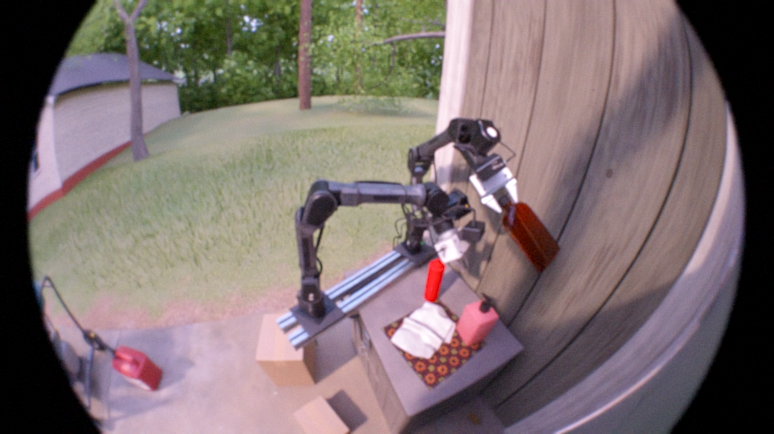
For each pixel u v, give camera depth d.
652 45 0.200
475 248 0.874
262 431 0.688
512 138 0.634
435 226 0.615
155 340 0.906
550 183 0.543
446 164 0.933
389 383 0.610
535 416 0.571
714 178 0.145
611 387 0.341
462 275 0.972
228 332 1.104
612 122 0.354
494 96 0.657
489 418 0.796
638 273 0.335
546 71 0.471
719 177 0.130
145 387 0.602
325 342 1.155
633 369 0.296
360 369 1.035
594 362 0.420
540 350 0.603
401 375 0.570
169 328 1.010
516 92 0.578
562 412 0.471
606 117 0.365
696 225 0.200
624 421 0.163
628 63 0.273
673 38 0.136
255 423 0.712
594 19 0.299
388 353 0.631
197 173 3.405
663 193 0.273
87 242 1.392
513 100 0.596
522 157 0.617
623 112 0.324
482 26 0.610
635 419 0.133
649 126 0.276
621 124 0.336
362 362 1.018
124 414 0.417
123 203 2.174
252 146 4.872
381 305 0.795
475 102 0.739
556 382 0.531
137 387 0.611
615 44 0.283
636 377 0.285
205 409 0.692
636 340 0.307
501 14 0.529
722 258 0.118
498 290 0.778
